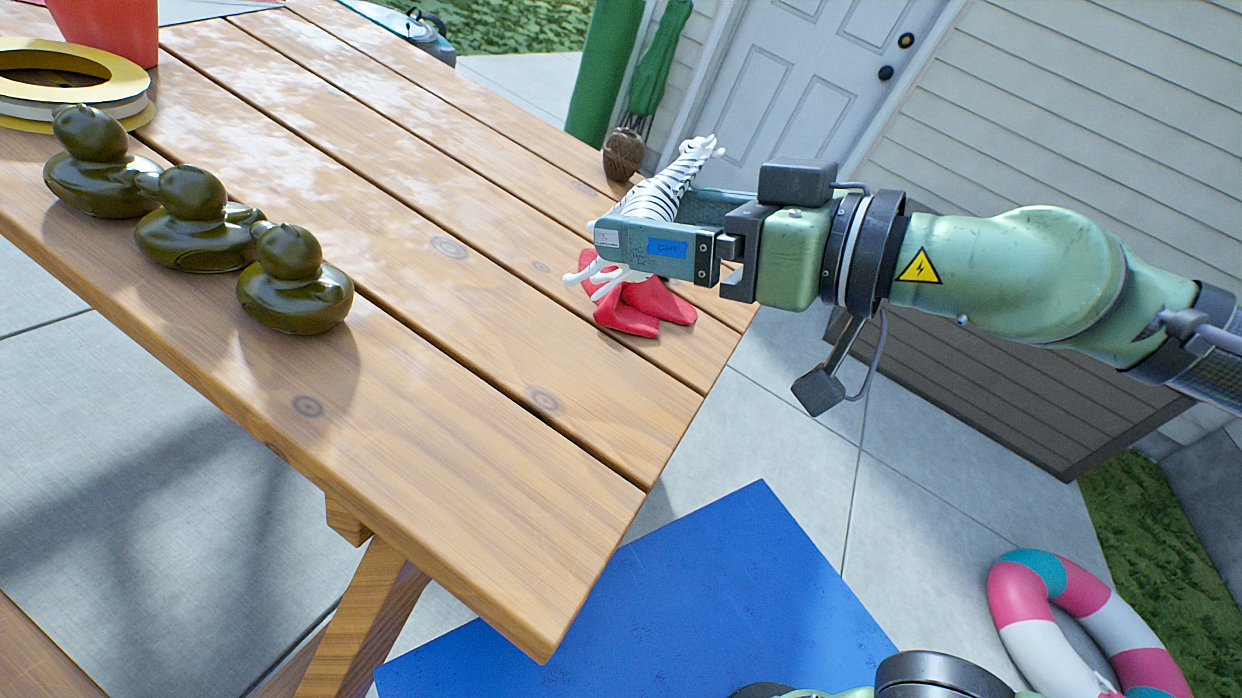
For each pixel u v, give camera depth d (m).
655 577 0.557
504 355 0.481
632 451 0.449
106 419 1.012
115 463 0.961
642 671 0.484
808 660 0.547
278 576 0.918
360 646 0.457
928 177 2.342
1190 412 2.300
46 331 1.099
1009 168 2.197
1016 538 1.693
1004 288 0.230
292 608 0.891
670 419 0.494
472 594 0.332
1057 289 0.218
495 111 0.914
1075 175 2.109
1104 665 1.422
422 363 0.441
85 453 0.956
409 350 0.447
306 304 0.393
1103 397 1.845
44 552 0.833
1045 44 1.972
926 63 2.163
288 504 1.011
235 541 0.935
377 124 0.729
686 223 0.383
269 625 0.863
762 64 2.558
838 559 1.377
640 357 0.548
